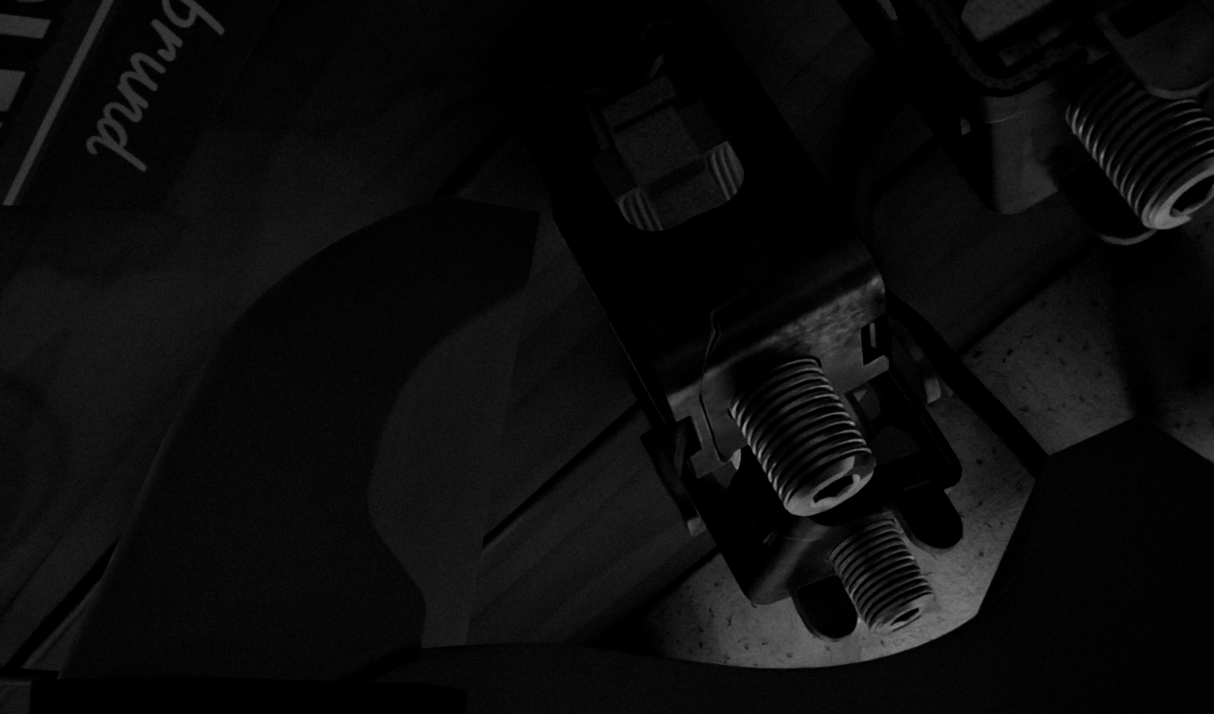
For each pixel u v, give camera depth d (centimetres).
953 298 37.6
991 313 39.4
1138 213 19.0
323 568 11.9
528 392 32.0
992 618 12.7
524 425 33.1
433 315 15.2
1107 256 38.9
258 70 20.9
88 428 26.1
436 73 22.6
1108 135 18.8
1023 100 18.4
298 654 11.2
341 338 14.4
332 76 21.7
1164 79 17.2
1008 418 35.6
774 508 29.2
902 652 12.1
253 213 23.4
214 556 11.8
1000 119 18.7
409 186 24.5
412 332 14.7
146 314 24.3
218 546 11.9
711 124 22.7
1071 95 19.0
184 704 10.4
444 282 15.9
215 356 13.9
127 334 24.5
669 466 21.5
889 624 29.3
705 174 22.3
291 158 22.7
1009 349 40.4
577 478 36.5
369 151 23.4
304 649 11.2
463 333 15.2
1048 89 18.4
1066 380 39.3
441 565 17.3
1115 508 14.8
